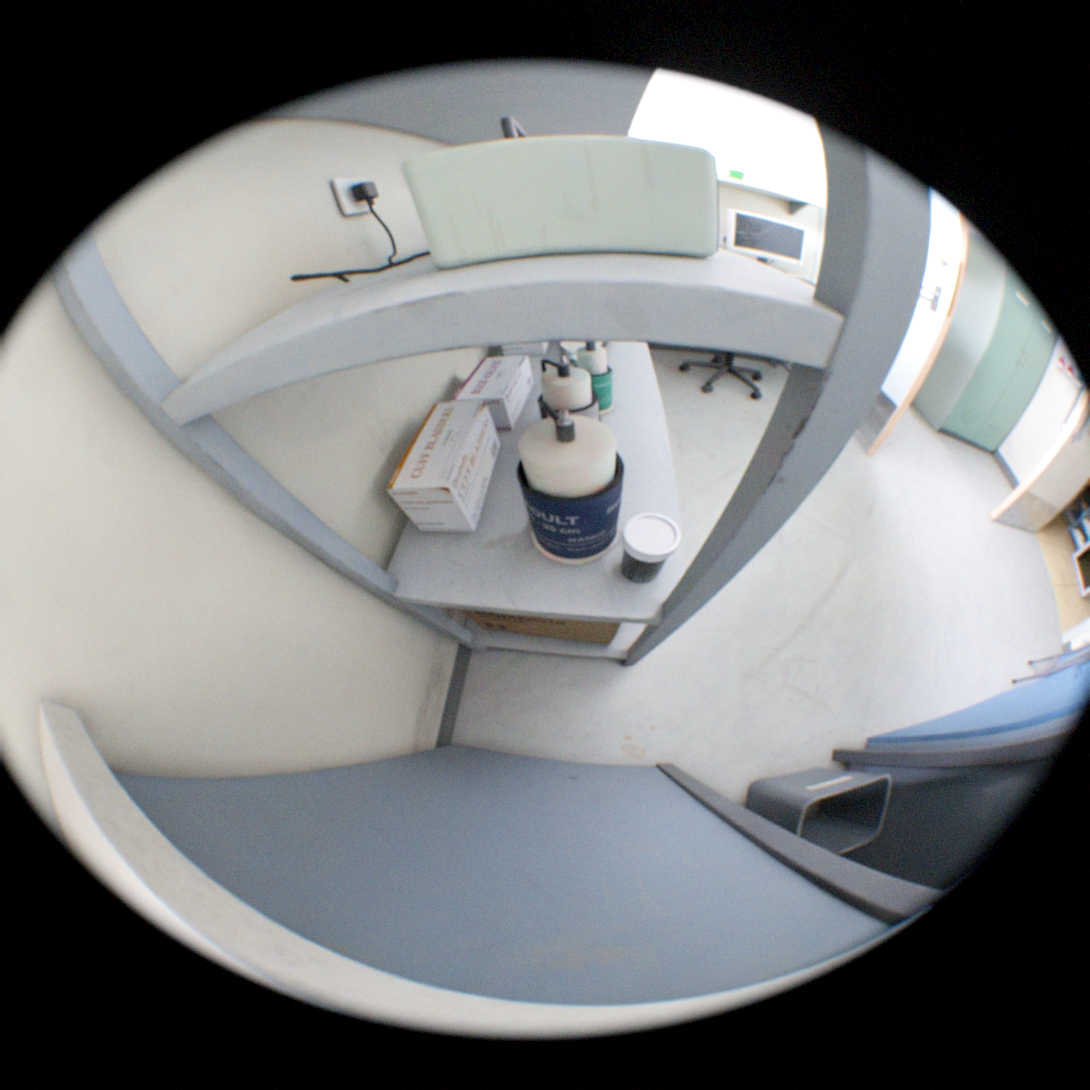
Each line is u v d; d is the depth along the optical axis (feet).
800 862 0.366
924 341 1.675
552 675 2.847
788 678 2.455
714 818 0.938
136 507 0.504
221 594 0.802
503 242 0.372
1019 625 1.538
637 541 1.199
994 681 1.421
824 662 2.445
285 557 1.074
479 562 1.601
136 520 0.508
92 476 0.356
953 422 3.311
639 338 0.318
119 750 0.313
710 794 1.251
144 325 0.328
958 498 2.982
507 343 0.351
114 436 0.392
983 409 2.476
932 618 2.288
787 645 2.624
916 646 2.203
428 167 0.203
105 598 0.413
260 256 0.537
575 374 1.421
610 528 1.352
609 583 1.460
